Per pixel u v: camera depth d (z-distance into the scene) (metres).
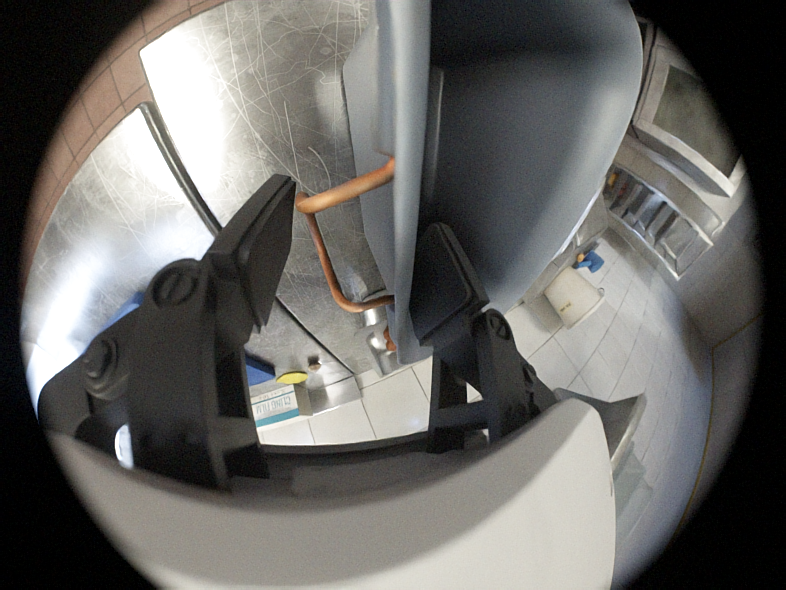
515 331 0.654
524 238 0.113
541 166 0.077
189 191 0.085
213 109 0.057
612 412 0.265
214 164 0.083
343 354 0.413
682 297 0.520
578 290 0.484
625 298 0.673
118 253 0.063
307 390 0.520
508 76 0.058
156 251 0.091
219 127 0.068
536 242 0.107
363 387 0.576
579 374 0.505
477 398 0.526
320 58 0.064
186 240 0.105
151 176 0.056
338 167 0.133
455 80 0.087
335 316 0.288
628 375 0.434
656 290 0.666
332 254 0.199
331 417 0.516
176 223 0.091
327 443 0.465
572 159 0.060
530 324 0.664
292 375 0.377
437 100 0.109
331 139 0.113
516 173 0.094
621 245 0.989
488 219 0.134
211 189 0.094
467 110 0.096
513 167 0.094
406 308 0.068
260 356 0.280
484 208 0.133
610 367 0.483
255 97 0.066
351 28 0.052
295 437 0.470
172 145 0.059
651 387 0.351
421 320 0.066
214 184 0.093
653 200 0.624
